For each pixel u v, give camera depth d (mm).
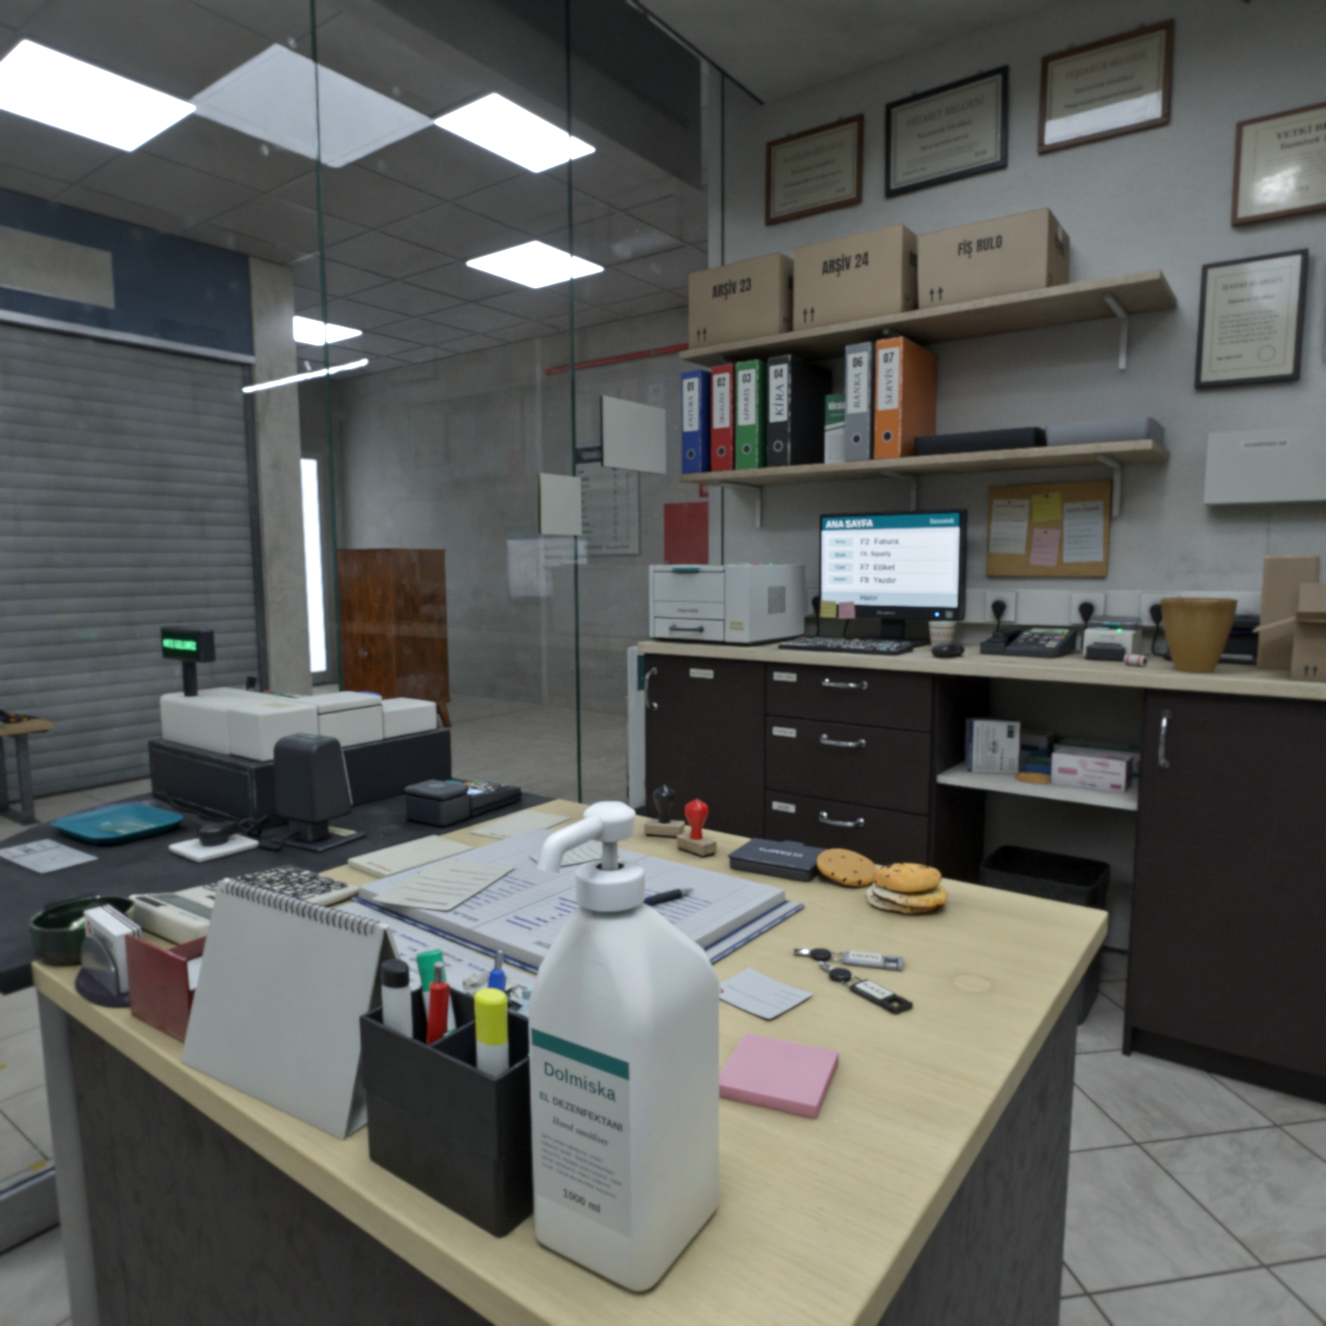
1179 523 2281
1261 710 1810
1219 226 2167
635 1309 462
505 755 5337
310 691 5520
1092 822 2447
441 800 1388
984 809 2615
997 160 2448
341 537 8636
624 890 471
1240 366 2149
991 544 2545
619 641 6730
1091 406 2377
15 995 2354
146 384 4693
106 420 4550
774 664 2479
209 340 4904
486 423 7355
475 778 4765
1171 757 1916
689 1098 493
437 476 7777
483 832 1293
